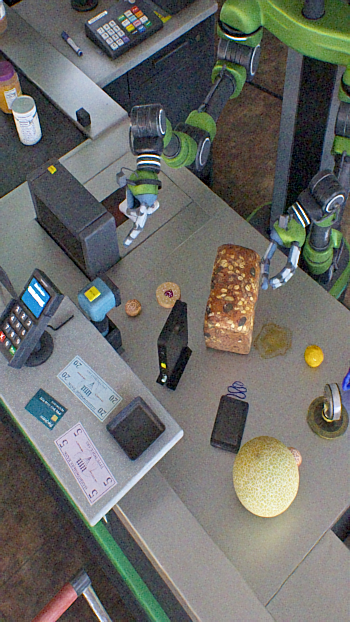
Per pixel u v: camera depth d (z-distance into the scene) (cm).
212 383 164.8
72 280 184.0
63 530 235.1
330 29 182.3
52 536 234.1
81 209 177.5
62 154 211.6
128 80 242.1
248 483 138.0
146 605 165.7
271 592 138.2
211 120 189.8
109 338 165.8
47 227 193.0
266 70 370.6
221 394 163.1
